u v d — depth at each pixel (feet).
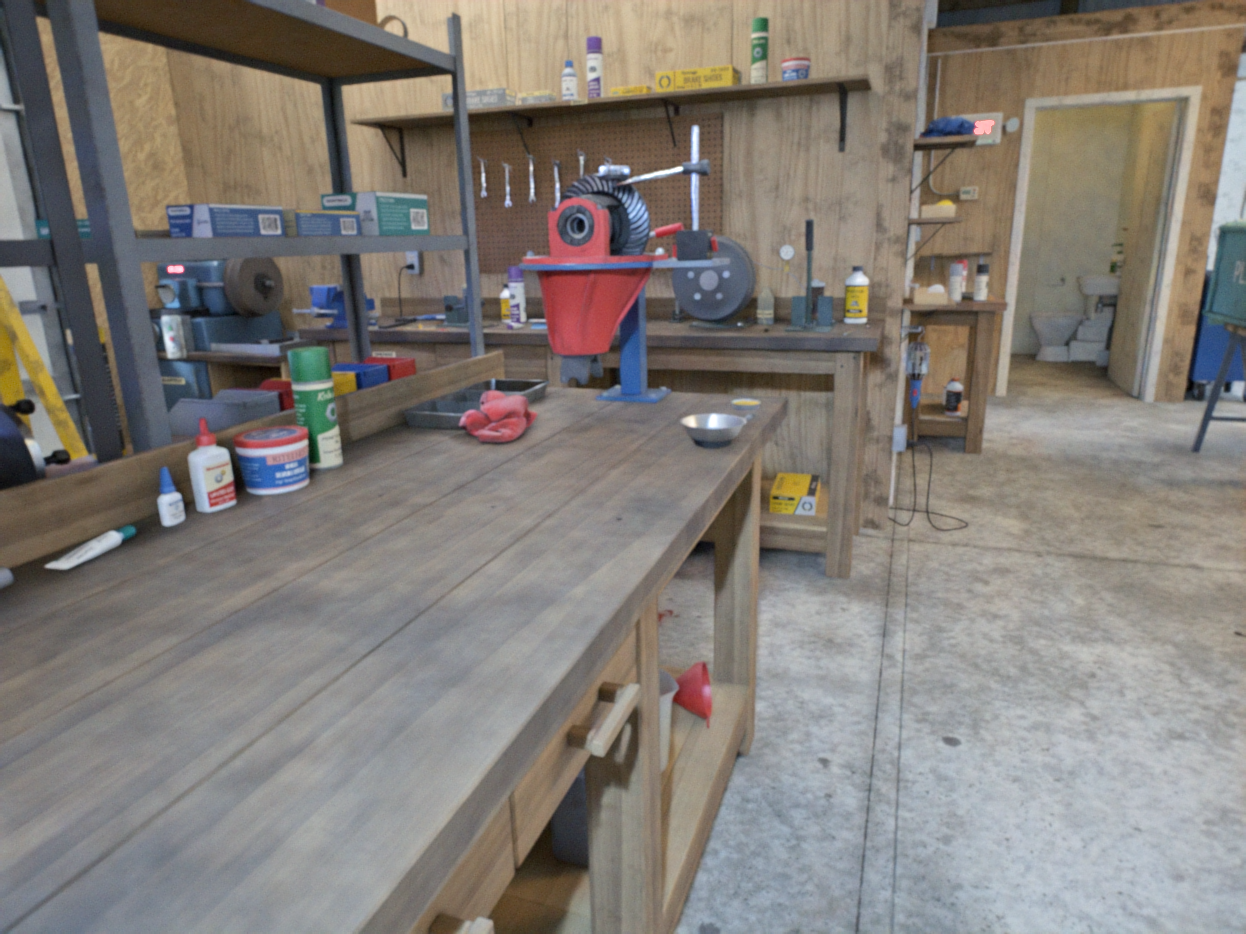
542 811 2.645
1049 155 25.337
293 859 1.620
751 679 6.426
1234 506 12.007
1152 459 14.522
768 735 6.809
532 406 5.999
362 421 5.131
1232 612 8.743
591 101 10.447
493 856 2.329
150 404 3.859
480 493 3.952
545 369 10.491
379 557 3.176
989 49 18.525
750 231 10.957
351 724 2.072
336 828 1.704
